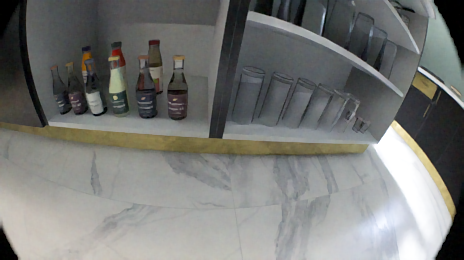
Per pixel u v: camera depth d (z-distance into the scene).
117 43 0.359
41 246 0.099
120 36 0.500
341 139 0.473
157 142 0.434
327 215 0.352
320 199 0.397
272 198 0.389
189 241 0.270
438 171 0.456
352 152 0.614
